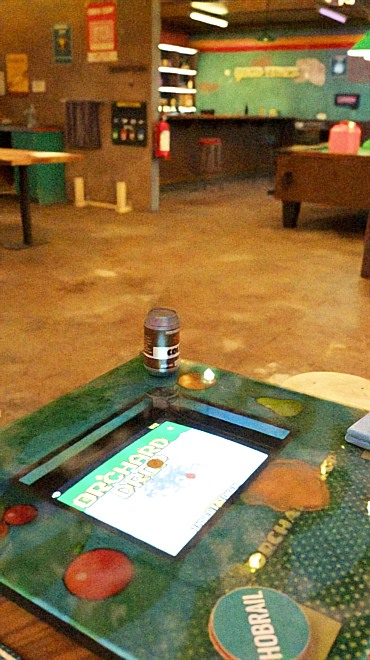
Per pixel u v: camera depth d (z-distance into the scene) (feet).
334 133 20.056
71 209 22.936
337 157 18.332
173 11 33.174
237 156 33.849
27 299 12.117
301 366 9.262
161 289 13.033
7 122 24.807
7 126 24.171
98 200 23.911
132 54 21.153
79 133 23.021
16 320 10.915
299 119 37.285
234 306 12.028
